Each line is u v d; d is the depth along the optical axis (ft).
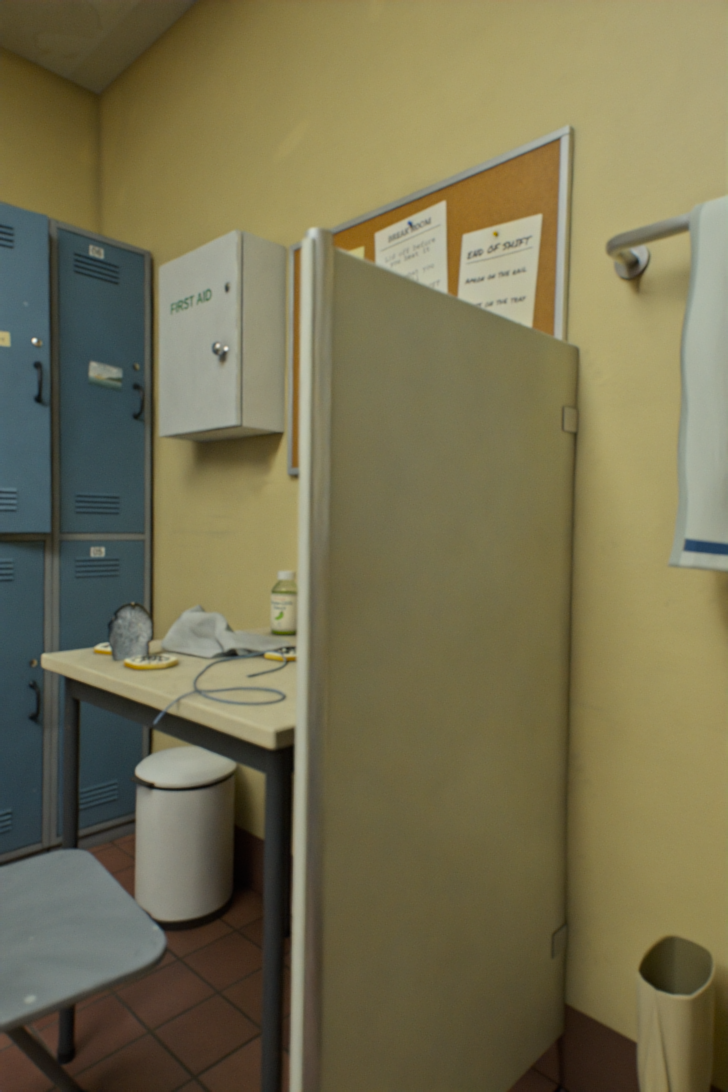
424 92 4.709
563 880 4.017
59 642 6.608
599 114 3.859
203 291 5.714
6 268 6.053
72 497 6.636
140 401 6.956
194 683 3.417
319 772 2.589
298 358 5.580
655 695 3.674
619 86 3.782
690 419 3.182
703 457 3.142
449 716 3.191
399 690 2.933
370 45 5.049
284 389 5.762
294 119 5.641
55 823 6.637
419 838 3.061
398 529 2.894
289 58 5.672
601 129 3.851
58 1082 3.797
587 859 3.956
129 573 7.073
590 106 3.895
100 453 6.817
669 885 3.644
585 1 3.916
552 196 4.007
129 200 7.555
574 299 3.965
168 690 3.311
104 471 6.851
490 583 3.396
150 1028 4.505
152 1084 4.073
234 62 6.190
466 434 3.213
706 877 3.518
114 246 6.877
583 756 3.961
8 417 6.094
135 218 7.473
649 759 3.702
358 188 5.150
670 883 3.641
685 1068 3.099
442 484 3.097
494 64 4.325
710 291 3.099
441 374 3.065
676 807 3.611
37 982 2.656
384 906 2.908
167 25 6.904
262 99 5.924
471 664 3.303
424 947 3.110
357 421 2.700
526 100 4.172
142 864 5.635
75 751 4.179
